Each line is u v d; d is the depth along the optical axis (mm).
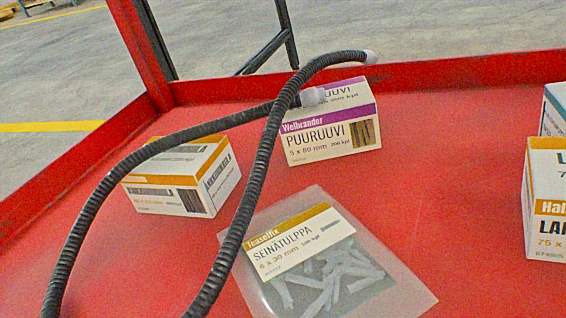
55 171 554
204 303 306
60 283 375
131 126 673
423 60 517
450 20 2098
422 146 442
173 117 689
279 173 470
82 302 377
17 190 508
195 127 445
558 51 454
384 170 425
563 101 342
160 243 420
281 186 448
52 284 372
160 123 682
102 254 429
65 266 385
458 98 505
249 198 365
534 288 277
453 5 2277
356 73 563
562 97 347
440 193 376
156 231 438
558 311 260
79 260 431
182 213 445
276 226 346
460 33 1924
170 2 5052
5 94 3252
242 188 464
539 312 263
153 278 380
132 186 448
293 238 329
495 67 489
